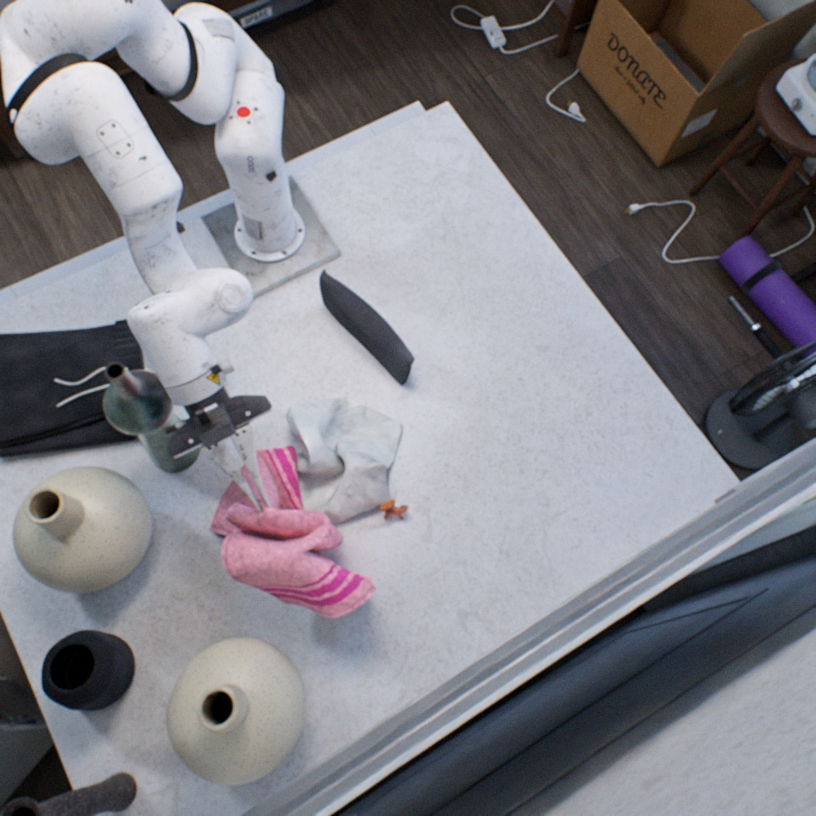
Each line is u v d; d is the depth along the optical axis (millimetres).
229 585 1250
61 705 1104
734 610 1165
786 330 2236
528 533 1297
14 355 1334
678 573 710
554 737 1049
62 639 1115
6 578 1244
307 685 1202
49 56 957
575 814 651
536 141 2519
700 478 1342
